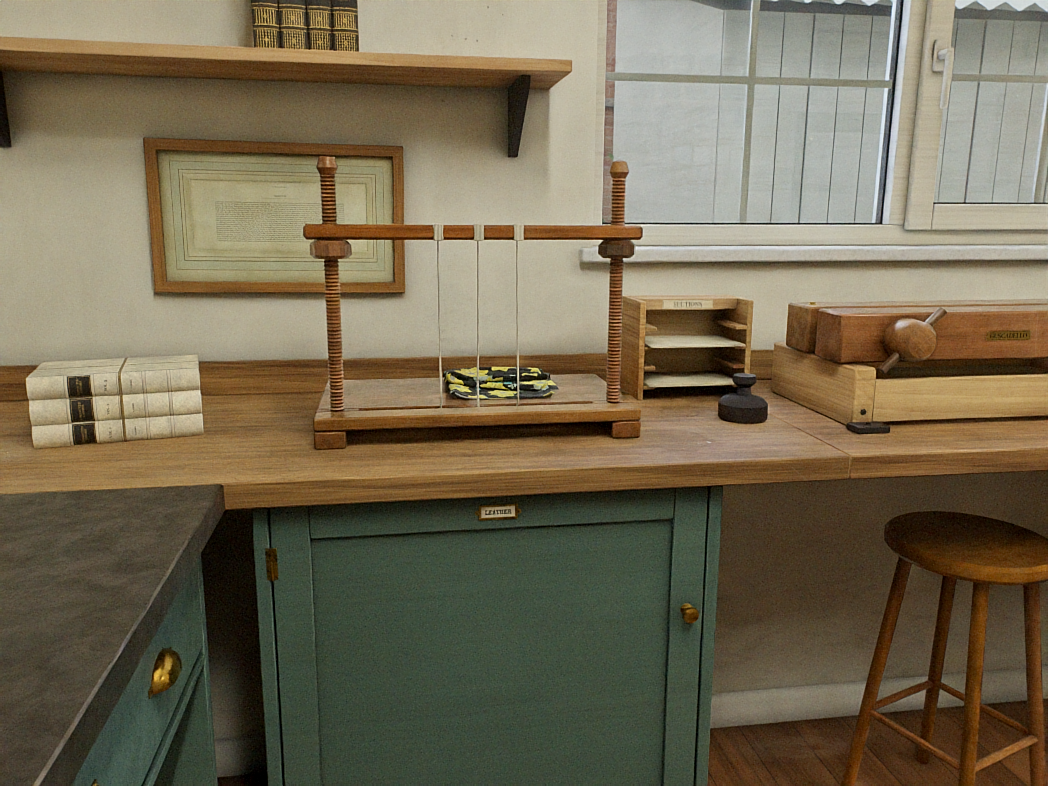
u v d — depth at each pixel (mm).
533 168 1766
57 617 772
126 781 815
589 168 1785
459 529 1257
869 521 2071
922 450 1338
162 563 891
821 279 1922
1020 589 2184
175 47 1415
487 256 1788
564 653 1336
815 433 1439
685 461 1270
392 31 1668
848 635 2128
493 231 1332
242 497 1165
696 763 1411
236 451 1312
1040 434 1442
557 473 1233
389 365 1766
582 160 1780
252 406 1622
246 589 1851
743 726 2108
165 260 1676
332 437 1319
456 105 1716
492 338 1826
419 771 1337
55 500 1086
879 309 1546
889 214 2041
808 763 1969
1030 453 1356
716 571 1342
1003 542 1655
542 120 1750
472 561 1279
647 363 1716
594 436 1412
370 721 1306
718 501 1317
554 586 1310
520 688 1336
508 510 1263
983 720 2146
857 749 1813
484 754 1350
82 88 1601
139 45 1406
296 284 1716
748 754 1999
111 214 1653
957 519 1776
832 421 1525
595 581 1320
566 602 1319
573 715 1362
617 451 1322
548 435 1417
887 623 1744
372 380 1617
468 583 1285
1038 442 1391
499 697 1333
